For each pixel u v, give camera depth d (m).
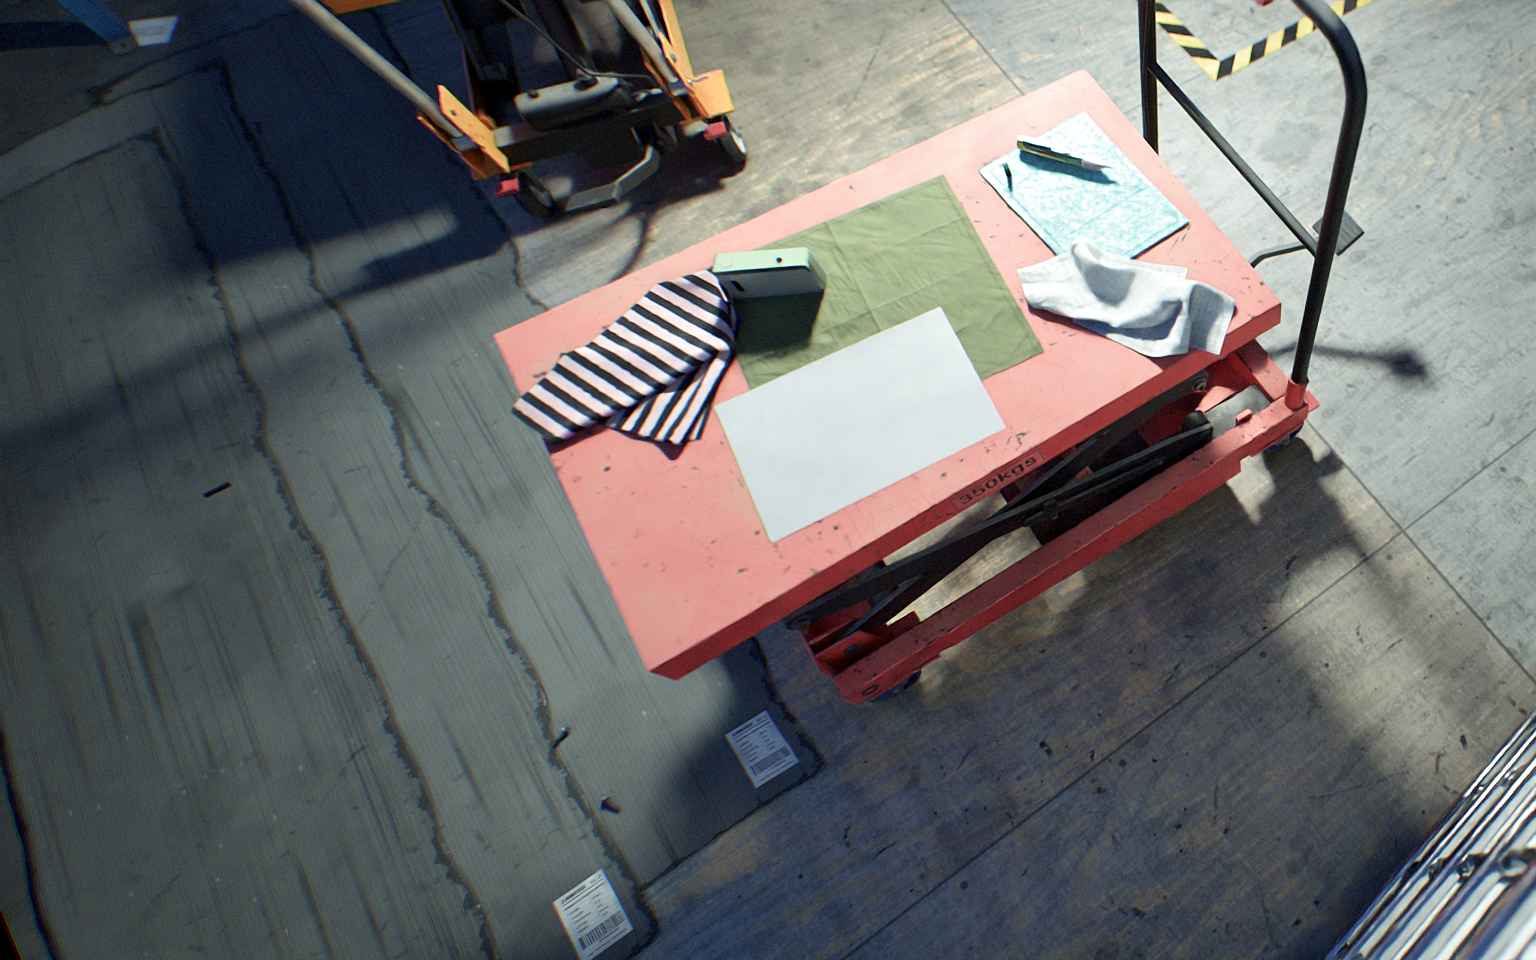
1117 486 1.669
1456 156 2.295
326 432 1.796
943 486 1.179
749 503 1.152
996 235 1.351
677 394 1.205
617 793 1.560
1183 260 1.353
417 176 2.068
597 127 1.929
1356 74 1.091
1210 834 1.594
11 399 1.782
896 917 1.510
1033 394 1.243
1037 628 1.728
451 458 1.793
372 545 1.709
